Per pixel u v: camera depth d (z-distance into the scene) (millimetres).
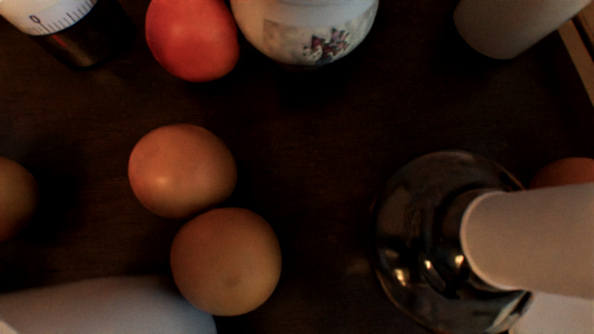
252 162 156
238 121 163
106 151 153
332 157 159
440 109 172
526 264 59
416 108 171
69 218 141
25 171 127
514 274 64
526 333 130
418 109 171
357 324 133
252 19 123
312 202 150
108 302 73
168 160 101
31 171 147
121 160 152
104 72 169
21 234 136
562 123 175
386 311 135
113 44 165
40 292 63
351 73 177
